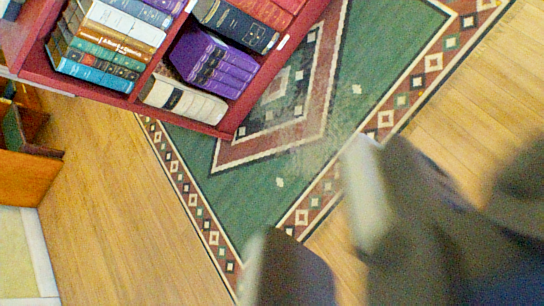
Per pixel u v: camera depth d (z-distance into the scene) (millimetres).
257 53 1606
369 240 66
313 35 1570
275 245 108
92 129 2451
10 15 1200
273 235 110
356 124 1389
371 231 70
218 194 1717
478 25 1208
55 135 2727
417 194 73
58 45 1269
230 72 1533
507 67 1144
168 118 1516
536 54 1107
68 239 2382
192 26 1502
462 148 1176
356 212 77
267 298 92
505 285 51
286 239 113
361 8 1463
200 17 1381
